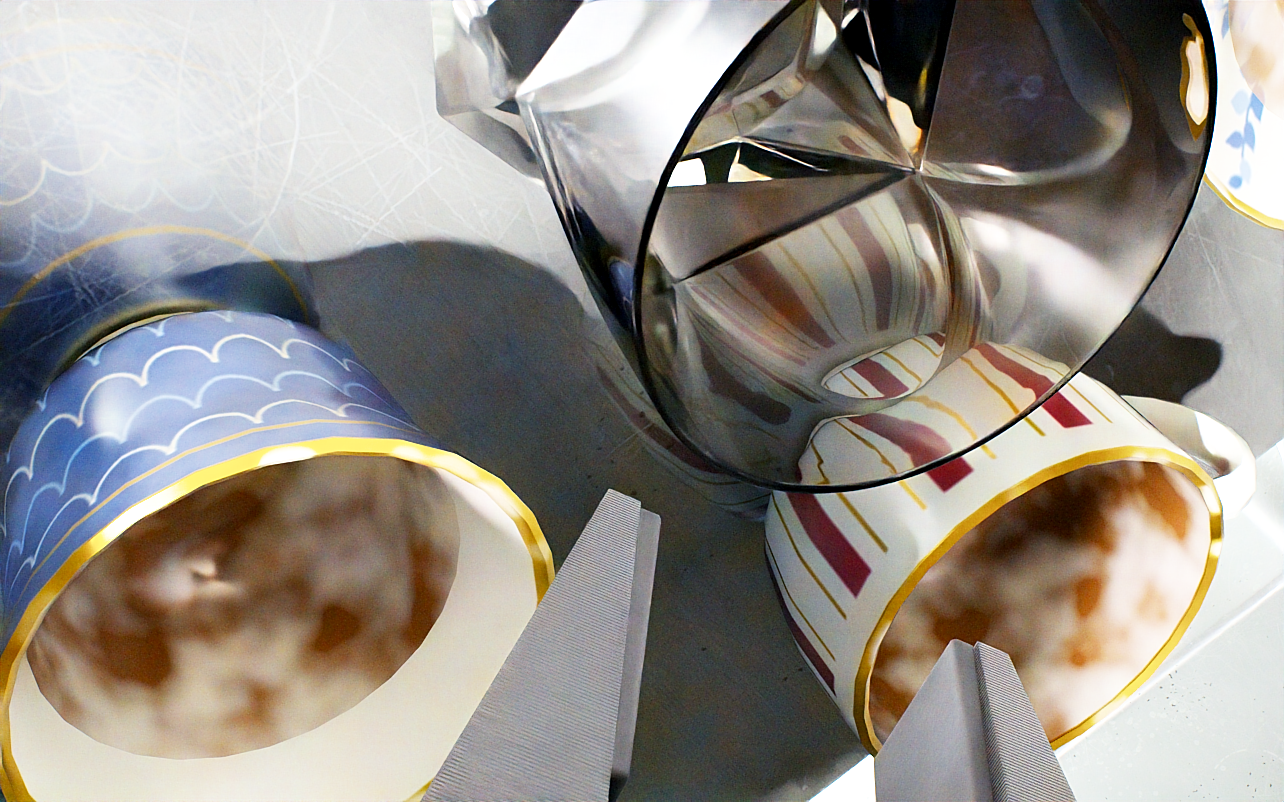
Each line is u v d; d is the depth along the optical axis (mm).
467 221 333
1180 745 1001
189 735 314
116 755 302
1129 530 402
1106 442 348
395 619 323
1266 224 392
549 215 340
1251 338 450
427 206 328
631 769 444
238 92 300
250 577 338
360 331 337
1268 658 1006
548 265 347
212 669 326
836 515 360
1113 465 400
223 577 337
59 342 312
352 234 324
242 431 263
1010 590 420
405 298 337
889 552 348
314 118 308
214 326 294
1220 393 458
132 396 281
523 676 122
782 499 378
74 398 287
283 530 338
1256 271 436
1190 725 1005
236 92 300
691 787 458
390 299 336
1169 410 399
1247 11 370
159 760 307
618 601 135
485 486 277
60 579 254
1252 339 451
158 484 255
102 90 290
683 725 443
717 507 404
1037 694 405
